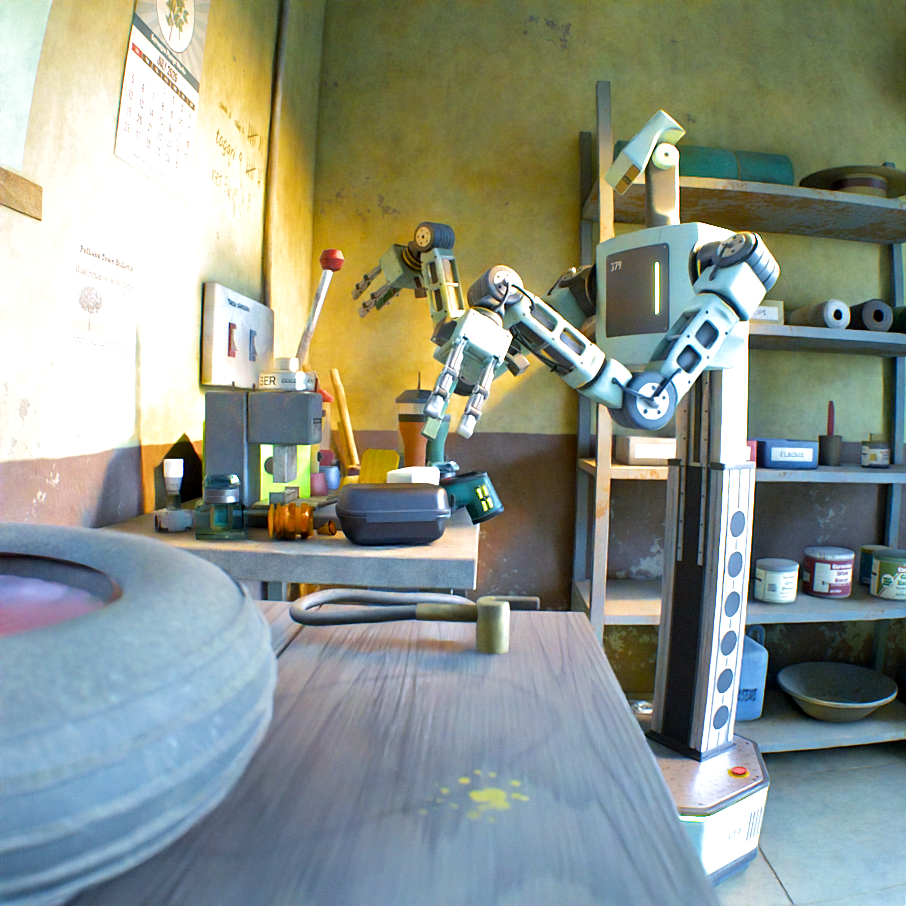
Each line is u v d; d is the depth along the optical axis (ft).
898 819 5.048
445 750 1.070
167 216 3.954
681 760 4.923
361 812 0.880
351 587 7.594
